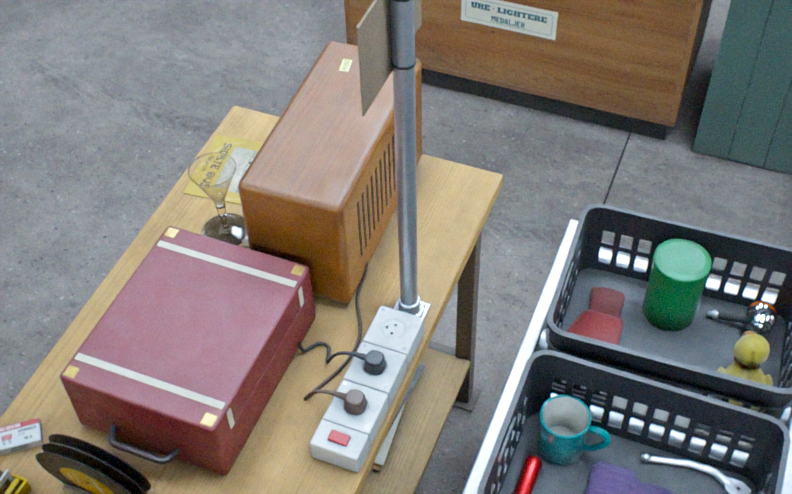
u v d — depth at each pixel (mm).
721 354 1887
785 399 1660
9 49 3738
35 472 1733
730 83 3075
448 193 2133
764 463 1667
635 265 2038
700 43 3444
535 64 3301
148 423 1669
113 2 3909
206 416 1619
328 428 1724
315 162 1814
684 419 1689
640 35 3079
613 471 1704
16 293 2996
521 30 3227
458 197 2125
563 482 1726
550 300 1990
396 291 1968
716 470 1721
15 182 3293
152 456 1684
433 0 3273
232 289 1785
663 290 1854
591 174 3257
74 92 3573
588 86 3284
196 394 1646
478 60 3376
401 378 1826
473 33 3306
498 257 3042
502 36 3271
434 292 1964
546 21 3168
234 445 1700
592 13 3087
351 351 1880
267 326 1731
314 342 1895
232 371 1674
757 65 2998
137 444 1748
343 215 1761
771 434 1622
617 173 3257
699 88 3512
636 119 3331
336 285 1895
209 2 3895
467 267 2313
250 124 2285
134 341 1717
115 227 3156
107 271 3042
